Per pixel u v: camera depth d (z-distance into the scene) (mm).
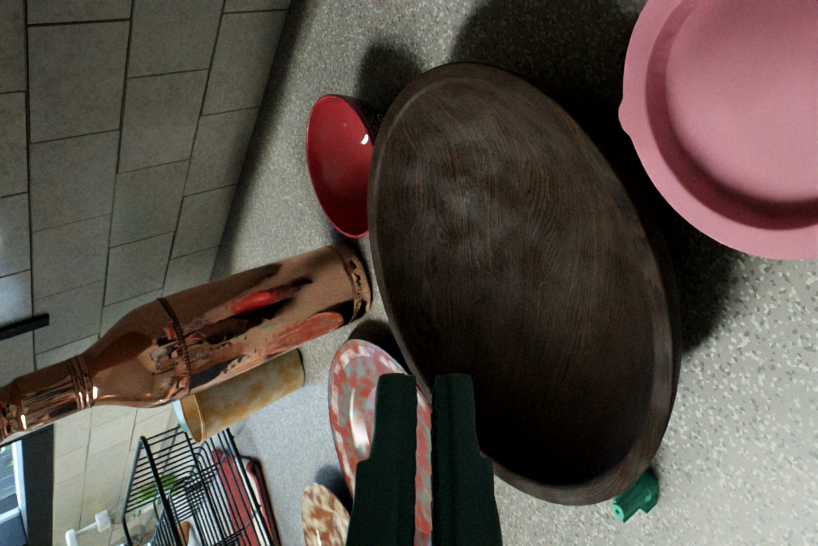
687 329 368
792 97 244
